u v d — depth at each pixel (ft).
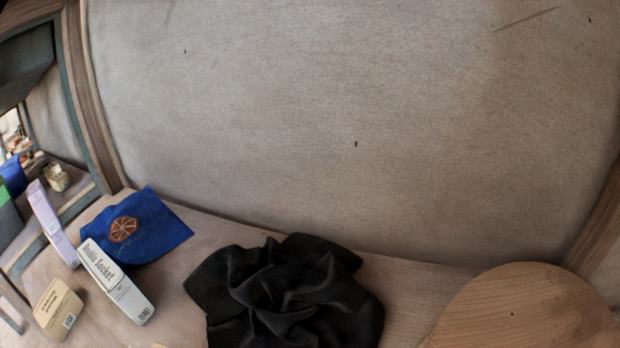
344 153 1.135
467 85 0.800
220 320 0.911
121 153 1.846
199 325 0.933
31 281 0.846
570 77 0.589
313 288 1.068
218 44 1.021
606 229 0.574
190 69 1.143
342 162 1.163
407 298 1.047
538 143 0.787
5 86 0.770
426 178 1.065
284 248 1.350
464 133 0.902
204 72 1.129
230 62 1.058
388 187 1.153
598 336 0.326
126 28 1.102
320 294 0.944
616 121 0.539
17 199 1.783
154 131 1.500
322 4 0.809
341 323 0.960
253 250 1.317
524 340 0.450
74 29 1.018
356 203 1.262
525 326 0.486
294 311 0.938
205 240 1.404
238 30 0.959
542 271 0.631
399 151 1.044
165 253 1.298
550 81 0.643
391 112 0.964
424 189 1.095
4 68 0.654
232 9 0.907
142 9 0.999
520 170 0.879
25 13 0.472
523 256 1.084
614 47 0.389
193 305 1.021
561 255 0.982
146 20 1.037
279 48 0.958
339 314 0.999
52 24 1.187
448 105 0.868
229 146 1.336
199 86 1.183
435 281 1.108
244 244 1.382
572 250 0.815
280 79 1.035
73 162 2.707
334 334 0.894
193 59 1.105
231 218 1.689
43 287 0.856
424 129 0.955
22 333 0.764
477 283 0.657
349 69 0.924
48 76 1.870
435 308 0.981
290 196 1.383
